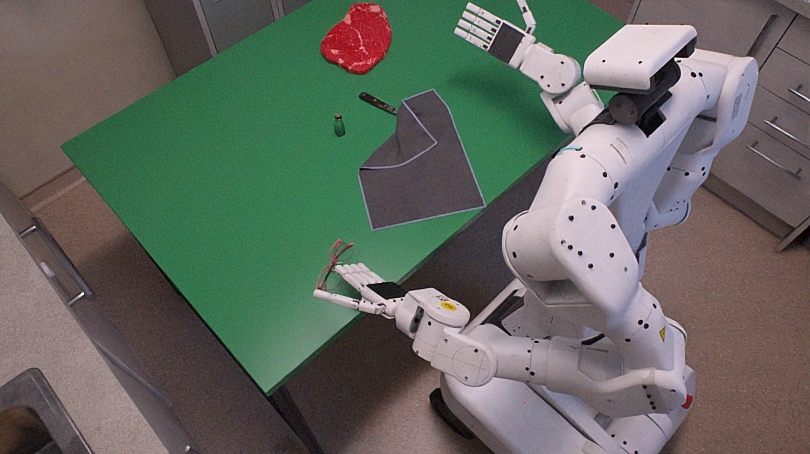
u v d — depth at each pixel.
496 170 1.389
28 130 2.080
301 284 1.231
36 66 1.956
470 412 1.542
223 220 1.312
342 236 1.293
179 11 1.845
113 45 2.105
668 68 0.817
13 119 2.015
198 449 1.664
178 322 2.055
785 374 1.968
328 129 1.451
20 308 1.095
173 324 2.051
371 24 1.627
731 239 2.242
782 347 2.018
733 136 1.010
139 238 1.287
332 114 1.477
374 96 1.510
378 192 1.353
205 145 1.423
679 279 2.152
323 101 1.500
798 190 1.989
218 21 1.805
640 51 0.759
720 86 0.927
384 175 1.378
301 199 1.343
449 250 2.210
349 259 1.263
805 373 1.970
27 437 1.082
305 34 1.630
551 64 1.242
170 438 1.373
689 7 1.887
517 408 1.531
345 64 1.546
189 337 2.026
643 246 1.200
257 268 1.250
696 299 2.111
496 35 1.316
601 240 0.757
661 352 0.827
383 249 1.276
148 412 1.362
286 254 1.268
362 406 1.908
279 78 1.541
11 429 1.040
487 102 1.501
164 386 1.937
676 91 0.871
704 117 1.008
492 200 1.345
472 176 1.378
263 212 1.324
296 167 1.390
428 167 1.391
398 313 1.072
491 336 1.019
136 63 2.218
